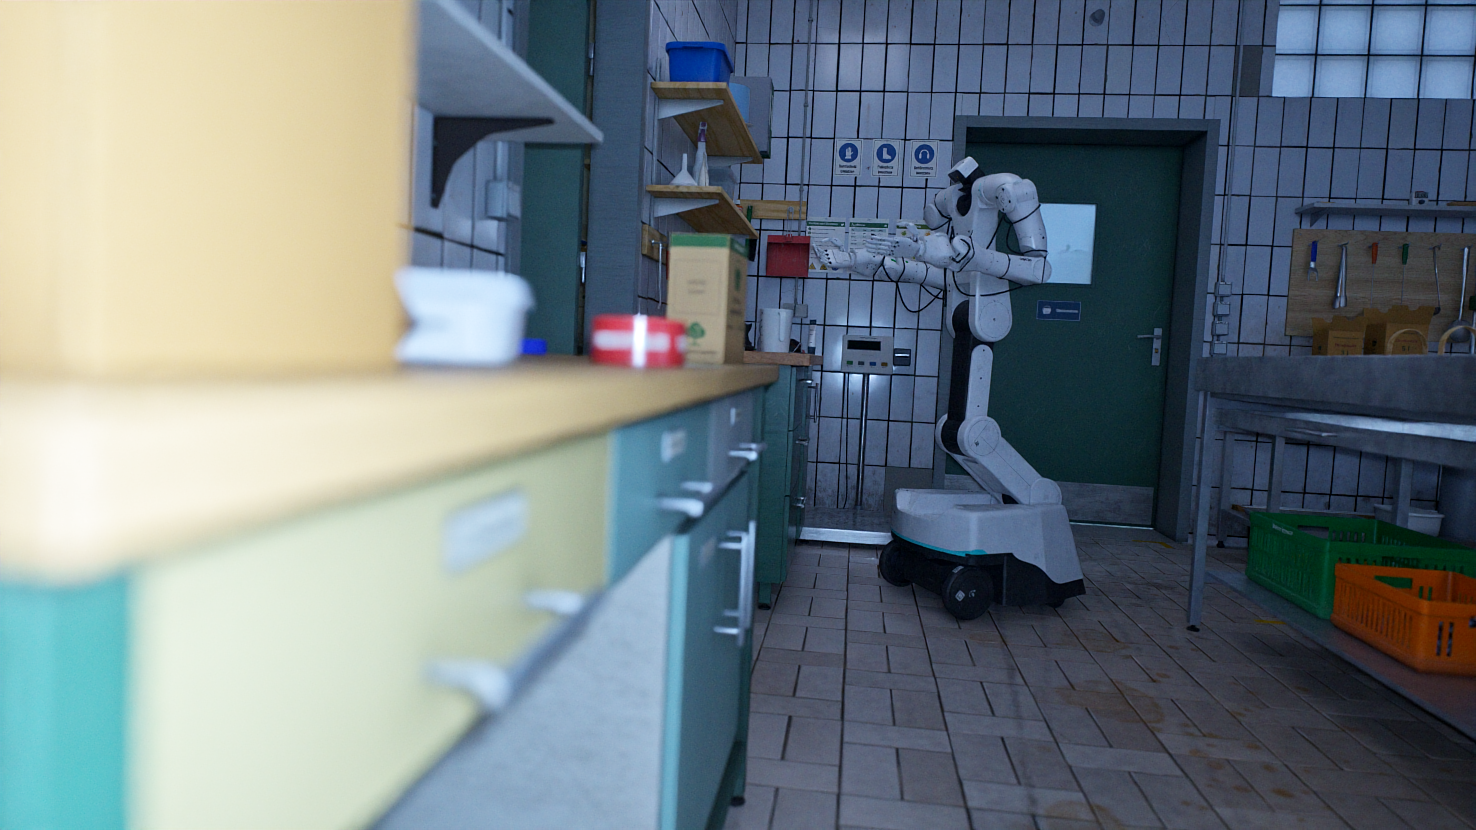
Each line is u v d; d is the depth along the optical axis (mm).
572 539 631
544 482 567
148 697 251
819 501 5042
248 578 290
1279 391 2520
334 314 359
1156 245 5056
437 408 326
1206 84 4678
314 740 332
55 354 239
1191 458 4765
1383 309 4604
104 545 184
